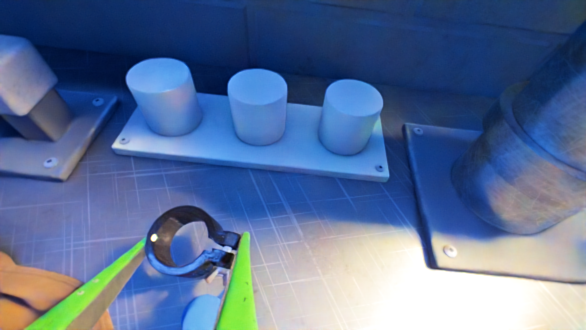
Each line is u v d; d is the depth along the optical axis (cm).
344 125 25.4
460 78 39.8
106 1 34.4
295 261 23.1
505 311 22.2
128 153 27.6
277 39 36.9
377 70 39.7
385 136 32.9
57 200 24.4
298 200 26.6
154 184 26.3
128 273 15.5
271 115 25.5
